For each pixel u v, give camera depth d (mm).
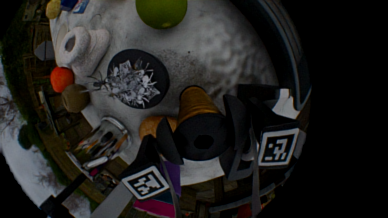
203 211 1192
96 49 125
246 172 56
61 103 2424
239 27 65
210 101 61
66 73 181
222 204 179
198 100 63
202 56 101
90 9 132
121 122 183
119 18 120
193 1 76
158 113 147
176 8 59
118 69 120
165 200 82
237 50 78
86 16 142
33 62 1267
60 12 191
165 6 57
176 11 62
